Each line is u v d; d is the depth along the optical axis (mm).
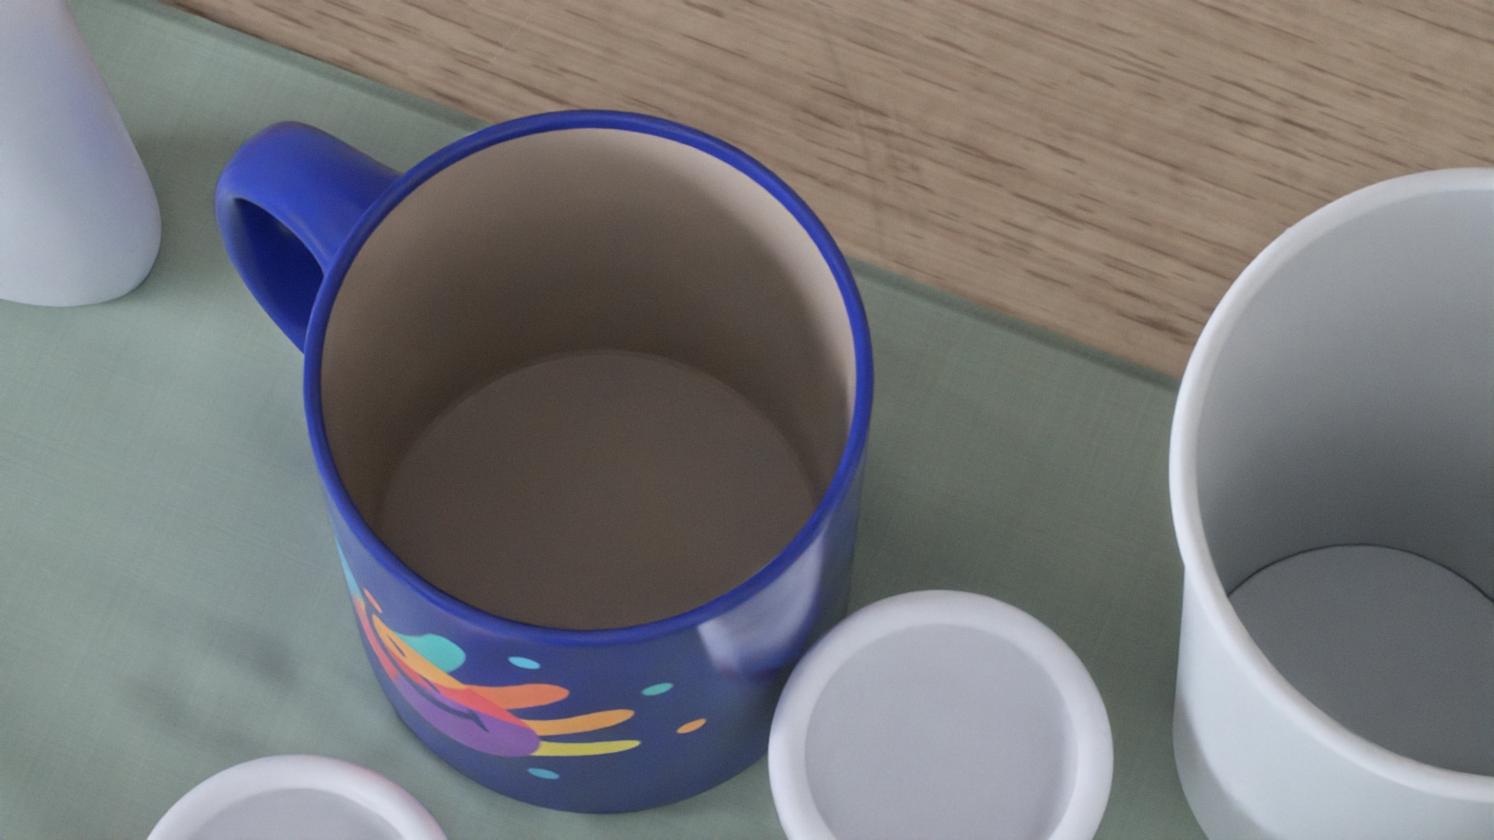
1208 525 635
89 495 701
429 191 617
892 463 704
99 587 696
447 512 692
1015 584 697
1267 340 593
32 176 654
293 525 699
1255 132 726
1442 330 616
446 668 622
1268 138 726
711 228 641
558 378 700
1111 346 713
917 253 718
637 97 727
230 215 654
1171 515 701
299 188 626
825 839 631
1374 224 579
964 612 644
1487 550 676
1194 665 613
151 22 730
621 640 589
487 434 696
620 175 632
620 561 689
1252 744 598
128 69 727
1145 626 695
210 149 722
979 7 733
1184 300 715
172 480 702
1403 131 726
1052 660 641
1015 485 703
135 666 691
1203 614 582
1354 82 729
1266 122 727
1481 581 685
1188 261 718
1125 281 717
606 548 690
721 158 614
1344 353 618
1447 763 677
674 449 696
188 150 722
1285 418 630
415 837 631
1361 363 624
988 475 703
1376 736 679
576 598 687
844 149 724
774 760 636
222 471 702
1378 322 611
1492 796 546
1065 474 704
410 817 632
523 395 699
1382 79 730
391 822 633
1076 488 703
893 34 731
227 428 705
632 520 692
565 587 688
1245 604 686
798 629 631
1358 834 606
